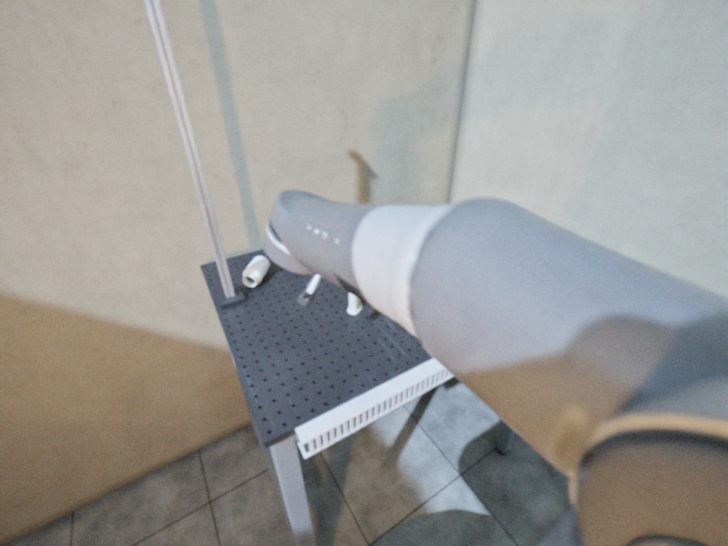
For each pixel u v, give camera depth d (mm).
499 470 1298
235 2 794
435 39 1106
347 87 1024
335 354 698
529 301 119
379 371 662
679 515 74
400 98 1136
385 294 188
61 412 1008
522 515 1174
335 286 893
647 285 108
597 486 94
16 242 779
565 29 929
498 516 1172
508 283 126
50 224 797
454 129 1321
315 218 298
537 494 1229
